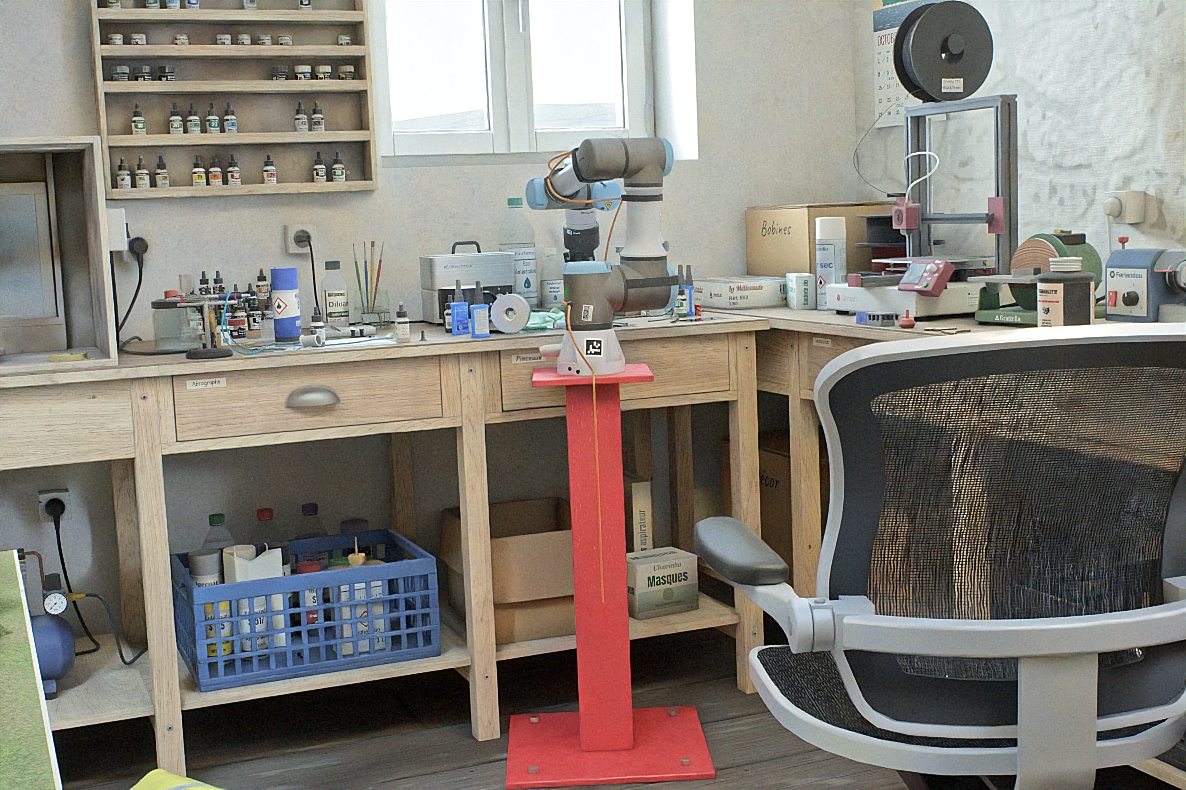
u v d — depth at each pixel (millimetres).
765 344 3304
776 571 1727
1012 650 1561
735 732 3040
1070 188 3208
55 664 2875
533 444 3695
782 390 3252
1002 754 1619
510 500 3686
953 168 3576
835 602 1667
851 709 1802
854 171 3962
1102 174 3123
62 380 2651
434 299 3313
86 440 2707
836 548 1674
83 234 2967
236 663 2898
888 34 3763
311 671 2953
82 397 2697
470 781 2837
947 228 3623
